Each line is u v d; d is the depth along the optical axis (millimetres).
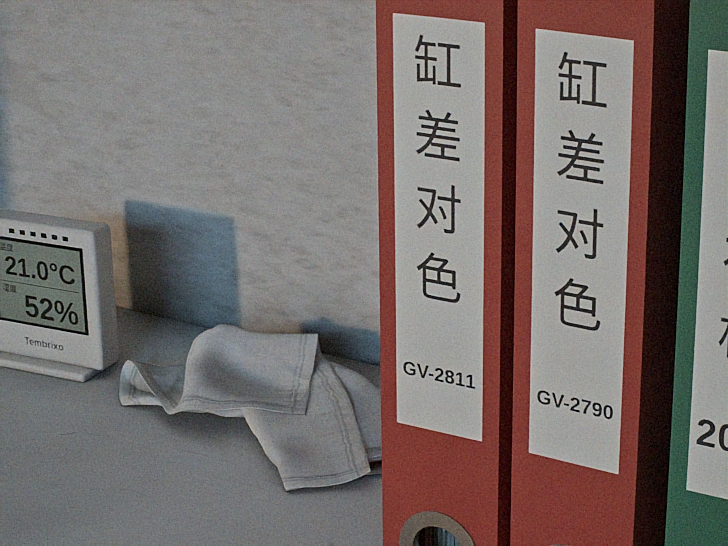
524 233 695
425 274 724
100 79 1169
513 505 737
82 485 965
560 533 728
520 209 693
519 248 698
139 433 1027
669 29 652
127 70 1155
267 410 1025
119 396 1073
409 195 717
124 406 1063
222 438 1019
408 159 712
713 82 634
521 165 687
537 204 688
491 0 672
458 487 748
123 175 1183
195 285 1179
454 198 707
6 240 1098
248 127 1117
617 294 681
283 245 1130
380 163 719
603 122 662
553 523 728
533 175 685
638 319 679
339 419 1014
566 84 666
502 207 698
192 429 1031
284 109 1098
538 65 670
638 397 689
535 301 701
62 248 1081
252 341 1077
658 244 678
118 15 1145
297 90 1089
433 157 706
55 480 970
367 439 995
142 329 1179
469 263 712
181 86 1135
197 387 1037
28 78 1202
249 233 1142
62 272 1086
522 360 713
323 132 1088
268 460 992
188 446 1010
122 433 1027
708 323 664
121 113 1168
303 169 1104
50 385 1093
